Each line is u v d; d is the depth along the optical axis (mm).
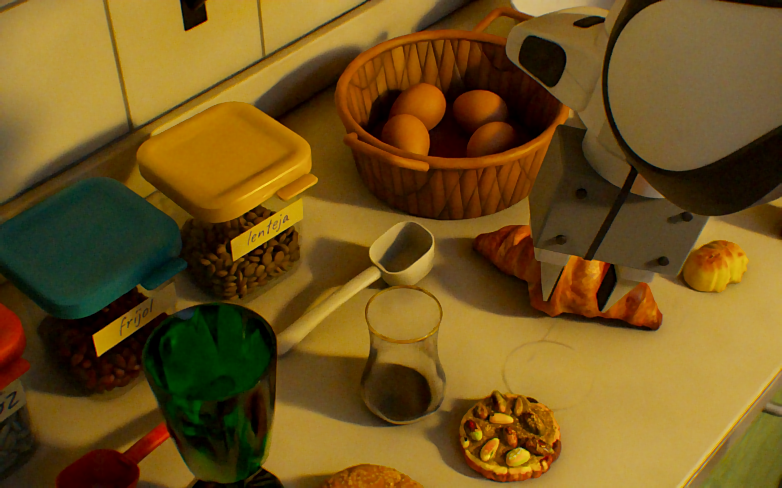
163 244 717
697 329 811
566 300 799
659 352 795
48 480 716
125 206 749
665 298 836
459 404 760
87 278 698
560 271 624
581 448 731
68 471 681
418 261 820
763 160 372
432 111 960
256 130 815
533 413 731
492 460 710
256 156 791
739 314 822
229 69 953
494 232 855
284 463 724
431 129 990
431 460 725
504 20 1143
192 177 774
